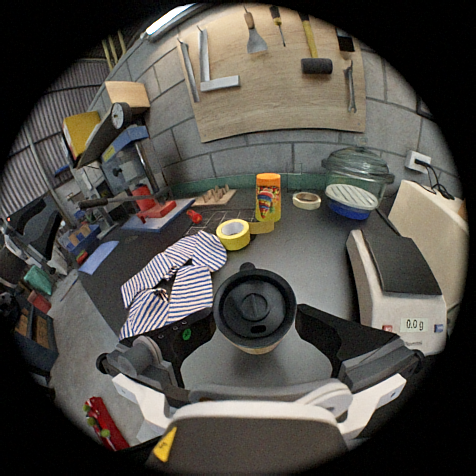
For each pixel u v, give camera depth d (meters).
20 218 0.070
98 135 0.464
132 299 0.250
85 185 1.325
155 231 0.486
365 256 0.170
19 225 0.070
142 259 0.375
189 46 0.223
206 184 0.707
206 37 0.179
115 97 0.298
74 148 0.483
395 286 0.107
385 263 0.137
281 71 0.252
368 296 0.132
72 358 0.620
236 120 0.442
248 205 0.496
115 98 0.300
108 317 0.229
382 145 0.272
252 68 0.271
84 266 0.432
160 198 0.529
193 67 0.300
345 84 0.195
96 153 0.714
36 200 0.095
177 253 0.343
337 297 0.184
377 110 0.200
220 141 0.543
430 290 0.071
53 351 0.548
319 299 0.192
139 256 0.391
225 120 0.454
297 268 0.250
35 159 0.959
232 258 0.308
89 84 1.237
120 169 0.374
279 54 0.203
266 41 0.174
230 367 0.146
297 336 0.160
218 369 0.146
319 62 0.158
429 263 0.146
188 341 0.084
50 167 1.393
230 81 0.308
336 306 0.173
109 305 0.256
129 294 0.270
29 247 0.080
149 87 0.394
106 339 0.850
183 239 0.395
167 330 0.078
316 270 0.235
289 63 0.219
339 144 0.368
